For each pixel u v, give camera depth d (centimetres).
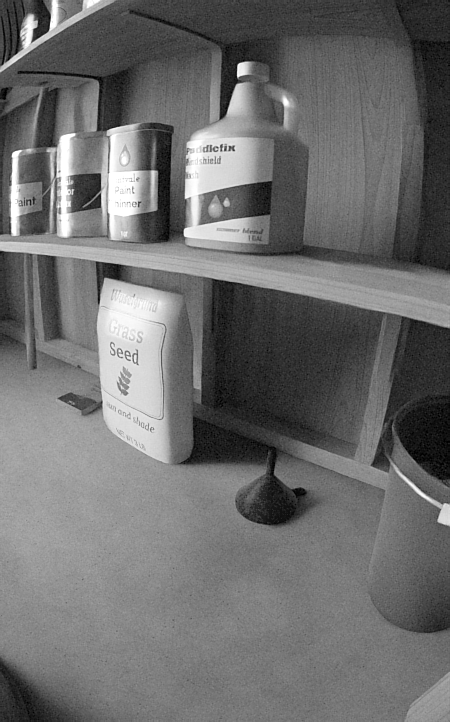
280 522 64.6
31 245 63.1
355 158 62.9
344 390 78.4
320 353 79.0
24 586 47.7
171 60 75.1
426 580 38.3
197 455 81.8
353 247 68.7
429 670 35.1
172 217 89.4
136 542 59.1
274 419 88.7
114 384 80.5
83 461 77.3
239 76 45.9
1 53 103.5
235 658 41.3
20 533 57.4
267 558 57.5
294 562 56.8
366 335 72.4
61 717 28.6
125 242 59.5
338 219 68.5
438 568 36.7
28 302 108.7
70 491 68.7
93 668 37.4
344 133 62.2
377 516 66.0
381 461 74.8
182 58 73.5
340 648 42.1
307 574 54.5
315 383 81.7
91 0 46.6
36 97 96.6
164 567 54.9
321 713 32.1
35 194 73.9
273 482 65.9
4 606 43.3
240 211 46.8
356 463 74.8
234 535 61.8
